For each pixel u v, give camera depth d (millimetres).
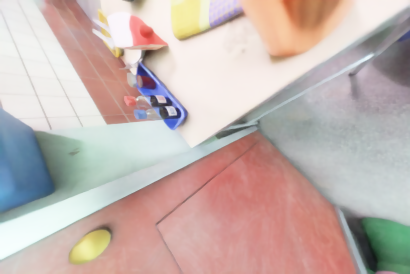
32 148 187
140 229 198
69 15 552
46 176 184
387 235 519
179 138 425
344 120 557
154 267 180
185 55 245
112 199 194
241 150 550
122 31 218
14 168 134
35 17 425
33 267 132
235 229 283
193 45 222
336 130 588
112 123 324
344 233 563
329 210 648
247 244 275
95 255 154
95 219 179
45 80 301
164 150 359
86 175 228
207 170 361
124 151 294
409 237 493
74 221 160
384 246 492
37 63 318
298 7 68
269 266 270
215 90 226
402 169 496
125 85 451
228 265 229
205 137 302
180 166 304
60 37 428
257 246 285
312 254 365
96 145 269
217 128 260
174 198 259
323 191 728
